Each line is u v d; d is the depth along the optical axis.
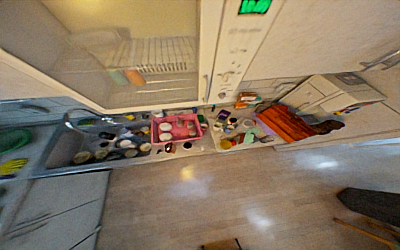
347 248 1.100
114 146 1.035
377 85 0.668
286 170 1.500
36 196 0.745
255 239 1.128
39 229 0.728
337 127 0.683
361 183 1.422
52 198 0.821
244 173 1.473
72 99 0.698
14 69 0.243
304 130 0.759
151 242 1.108
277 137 0.891
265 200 1.311
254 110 1.047
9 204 0.634
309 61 0.344
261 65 0.332
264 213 1.244
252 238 1.132
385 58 0.335
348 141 0.842
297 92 0.887
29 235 0.683
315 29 0.251
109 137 1.017
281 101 1.050
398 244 0.841
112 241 1.109
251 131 0.902
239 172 1.479
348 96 0.618
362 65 0.381
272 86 0.873
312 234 1.154
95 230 1.098
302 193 1.354
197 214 1.233
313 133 0.737
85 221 1.009
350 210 1.268
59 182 0.881
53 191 0.834
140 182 1.401
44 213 0.765
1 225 0.588
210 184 1.397
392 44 0.325
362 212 1.154
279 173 1.478
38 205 0.745
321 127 0.747
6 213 0.612
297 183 1.414
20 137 0.855
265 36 0.252
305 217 1.229
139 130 1.062
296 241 1.124
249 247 1.097
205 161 1.554
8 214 0.616
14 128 0.910
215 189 1.367
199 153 0.812
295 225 1.191
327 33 0.264
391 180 1.446
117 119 0.975
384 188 1.394
